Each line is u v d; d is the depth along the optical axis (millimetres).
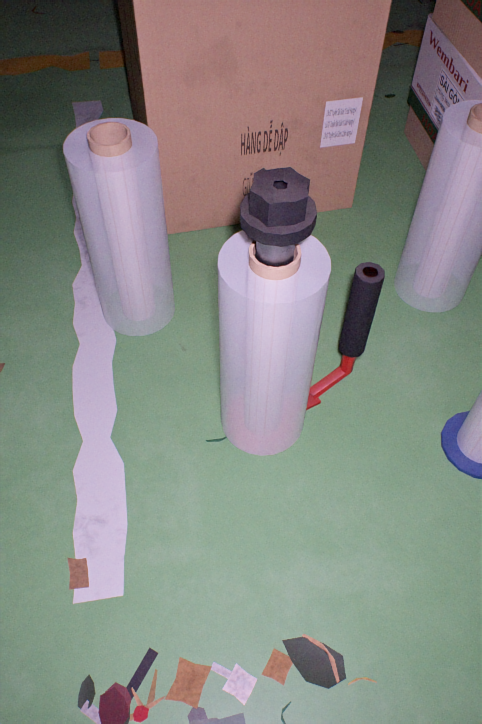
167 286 773
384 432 721
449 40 888
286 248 492
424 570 624
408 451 706
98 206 640
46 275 867
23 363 774
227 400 644
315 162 882
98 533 641
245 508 661
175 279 866
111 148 613
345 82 795
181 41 706
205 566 623
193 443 708
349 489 676
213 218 918
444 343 804
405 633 587
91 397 743
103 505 660
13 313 823
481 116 680
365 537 644
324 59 763
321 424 726
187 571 620
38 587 608
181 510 659
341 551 634
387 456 702
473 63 831
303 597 606
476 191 711
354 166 904
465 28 837
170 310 809
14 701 548
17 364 772
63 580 612
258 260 512
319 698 553
